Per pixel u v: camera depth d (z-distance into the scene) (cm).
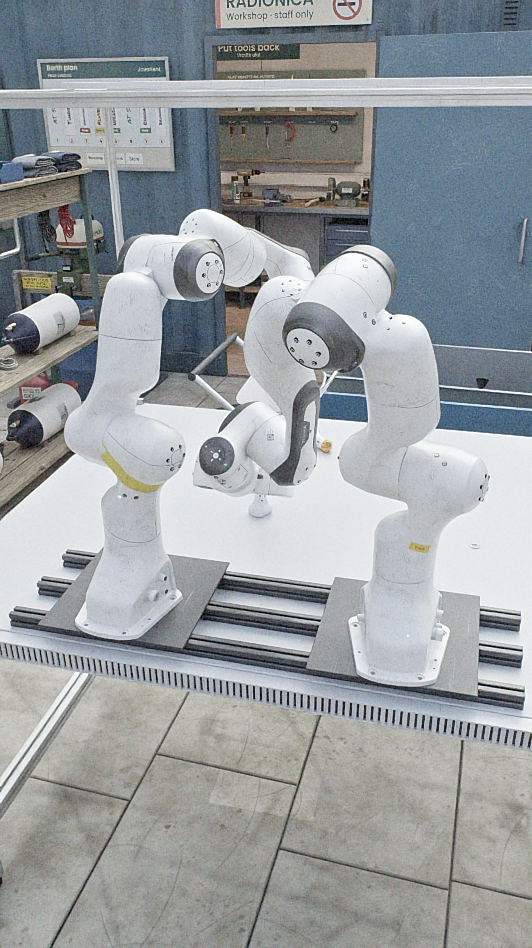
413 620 134.1
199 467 141.8
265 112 674.9
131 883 199.5
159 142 486.3
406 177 441.9
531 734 128.7
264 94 98.6
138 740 243.1
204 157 485.3
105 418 139.3
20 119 509.0
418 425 116.8
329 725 247.9
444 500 124.1
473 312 454.7
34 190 353.6
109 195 515.4
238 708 255.1
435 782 227.3
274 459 140.3
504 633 150.4
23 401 490.0
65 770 232.8
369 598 139.7
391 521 134.6
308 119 677.8
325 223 714.5
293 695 137.9
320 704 137.1
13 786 200.4
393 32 429.4
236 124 696.3
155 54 465.8
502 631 151.0
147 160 493.4
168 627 147.3
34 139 512.8
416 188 441.7
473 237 437.8
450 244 445.3
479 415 303.6
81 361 491.6
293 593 160.8
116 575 146.5
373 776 229.5
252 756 236.8
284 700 138.8
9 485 362.3
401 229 455.1
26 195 348.2
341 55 651.1
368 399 117.6
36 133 508.8
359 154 678.7
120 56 473.2
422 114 424.4
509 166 414.4
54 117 497.9
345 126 672.0
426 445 127.0
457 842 209.3
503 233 429.4
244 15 441.4
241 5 439.6
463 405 303.9
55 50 484.2
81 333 418.3
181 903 194.5
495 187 421.8
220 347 296.0
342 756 236.4
